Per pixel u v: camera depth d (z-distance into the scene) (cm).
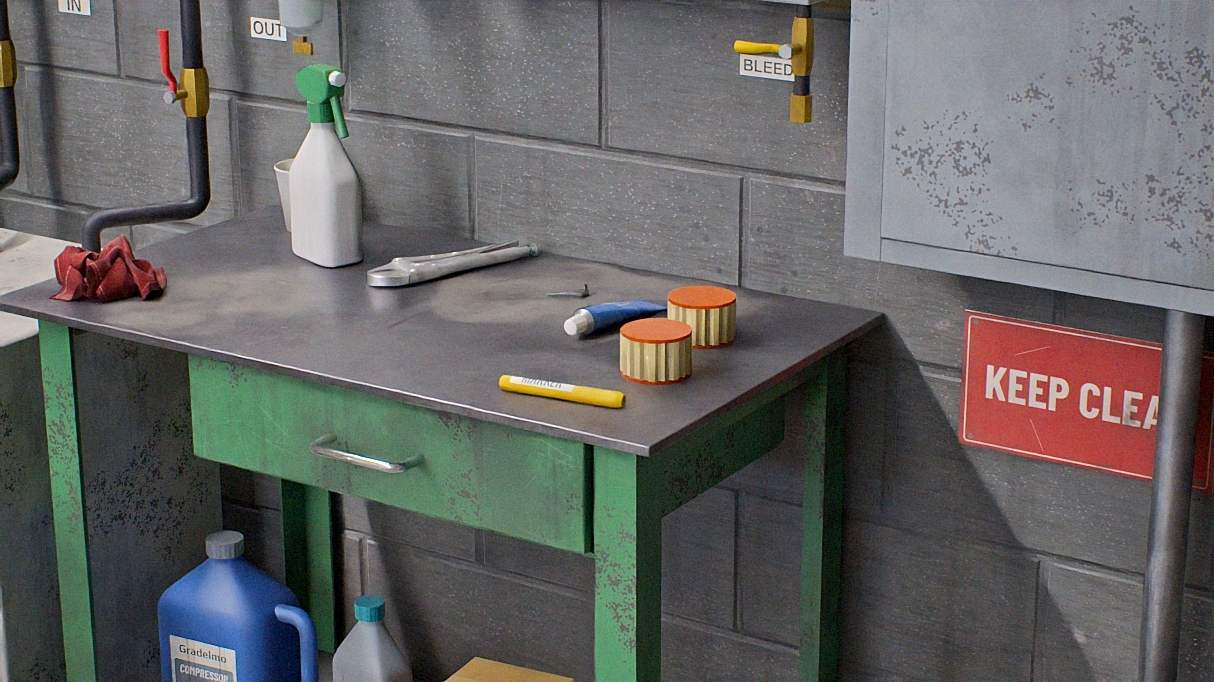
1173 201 234.1
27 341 291.8
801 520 286.9
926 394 272.6
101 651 312.7
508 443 244.6
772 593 292.2
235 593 296.2
